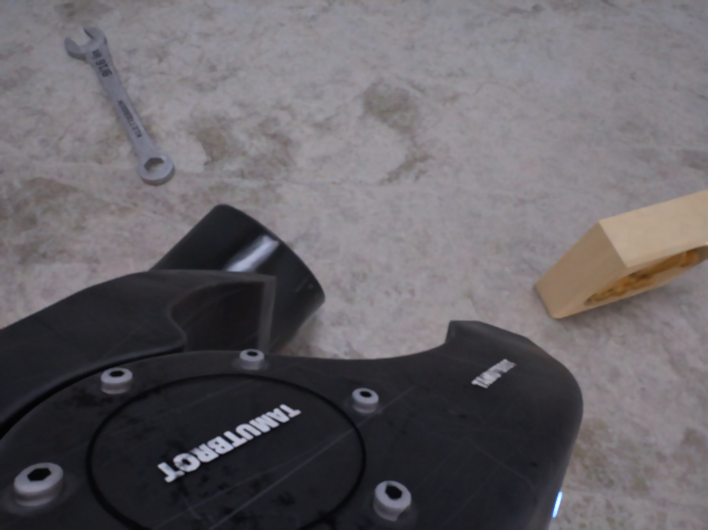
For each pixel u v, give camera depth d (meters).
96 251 0.332
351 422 0.053
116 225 0.341
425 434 0.054
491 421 0.059
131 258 0.331
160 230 0.341
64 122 0.380
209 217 0.256
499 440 0.055
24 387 0.050
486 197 0.360
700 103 0.407
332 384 0.062
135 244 0.335
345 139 0.380
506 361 0.080
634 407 0.296
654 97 0.408
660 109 0.403
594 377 0.303
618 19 0.450
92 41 0.411
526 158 0.377
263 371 0.062
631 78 0.417
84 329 0.066
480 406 0.062
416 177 0.366
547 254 0.340
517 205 0.358
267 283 0.125
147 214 0.346
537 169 0.372
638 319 0.321
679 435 0.289
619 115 0.399
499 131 0.388
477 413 0.060
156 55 0.415
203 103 0.393
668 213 0.252
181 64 0.411
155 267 0.246
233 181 0.360
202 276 0.106
